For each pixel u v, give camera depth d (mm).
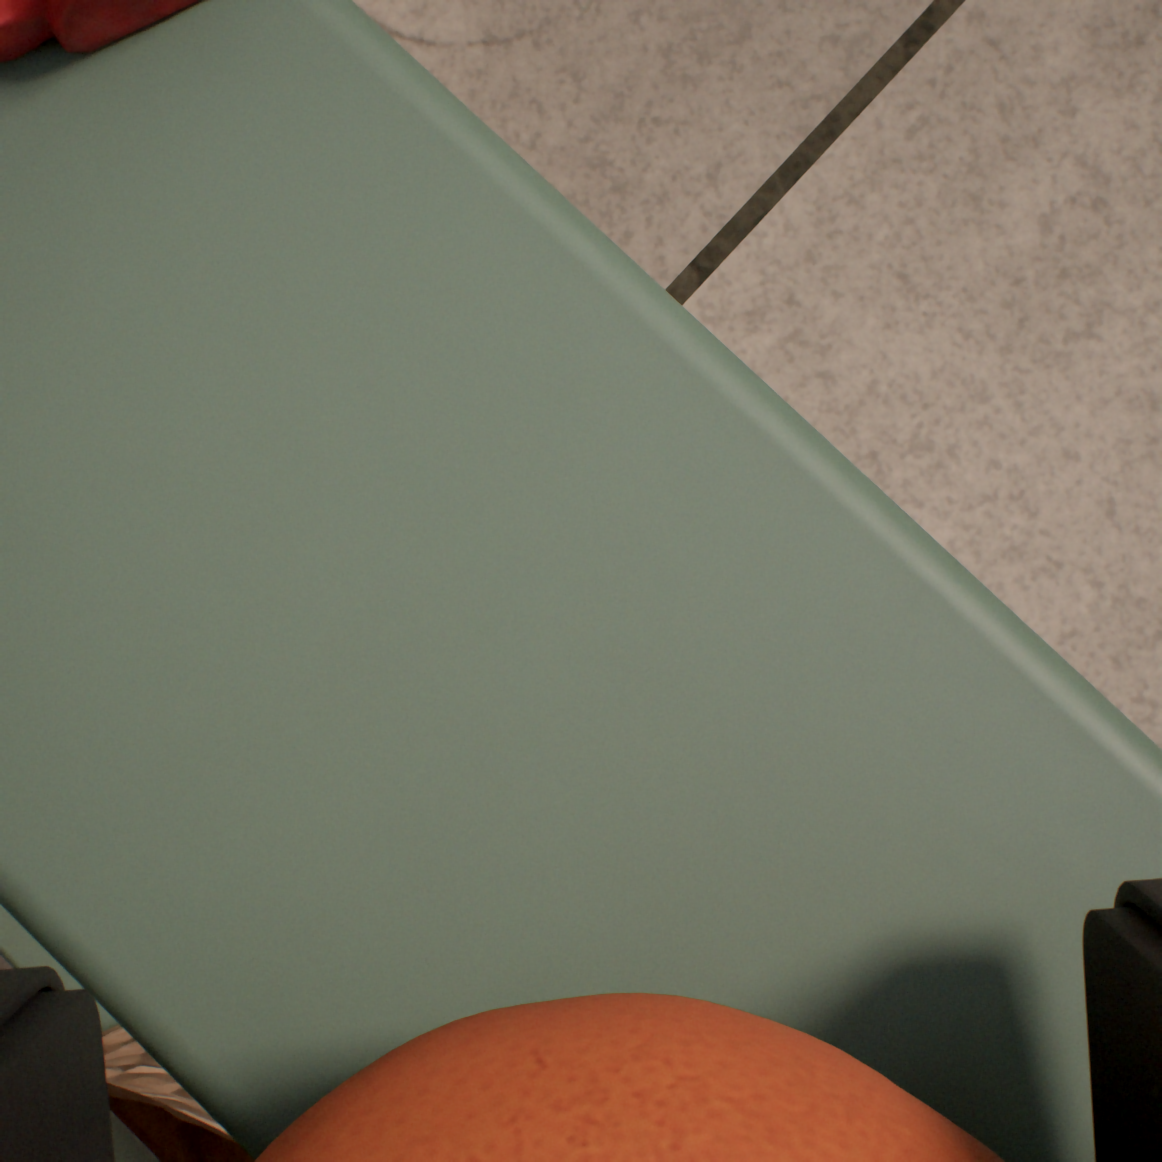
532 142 845
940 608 103
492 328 106
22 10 103
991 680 103
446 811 103
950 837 102
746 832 103
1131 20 841
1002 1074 101
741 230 839
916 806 103
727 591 104
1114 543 821
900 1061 101
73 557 105
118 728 104
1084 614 818
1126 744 103
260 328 106
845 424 829
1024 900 102
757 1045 77
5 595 105
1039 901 102
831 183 839
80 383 106
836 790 103
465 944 103
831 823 103
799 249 837
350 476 105
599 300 106
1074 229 833
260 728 104
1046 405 827
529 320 106
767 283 836
